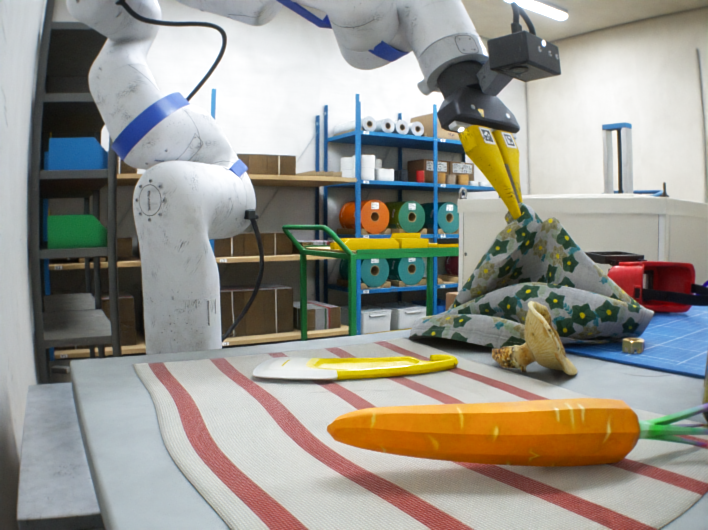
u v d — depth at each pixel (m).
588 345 0.502
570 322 0.492
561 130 6.003
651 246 1.142
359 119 4.500
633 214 1.173
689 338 0.513
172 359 0.463
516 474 0.245
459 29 0.583
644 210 1.148
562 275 0.526
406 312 5.103
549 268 0.545
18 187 1.321
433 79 0.608
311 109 5.078
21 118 1.300
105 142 4.196
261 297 4.364
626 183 2.973
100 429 0.291
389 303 5.458
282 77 4.911
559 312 0.494
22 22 0.962
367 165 4.799
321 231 5.222
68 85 2.738
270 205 4.959
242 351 0.501
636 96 5.112
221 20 4.575
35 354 2.071
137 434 0.288
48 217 1.961
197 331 0.659
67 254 1.981
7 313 0.908
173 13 4.355
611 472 0.238
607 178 3.085
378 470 0.254
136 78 0.675
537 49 0.523
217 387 0.385
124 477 0.234
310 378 0.399
